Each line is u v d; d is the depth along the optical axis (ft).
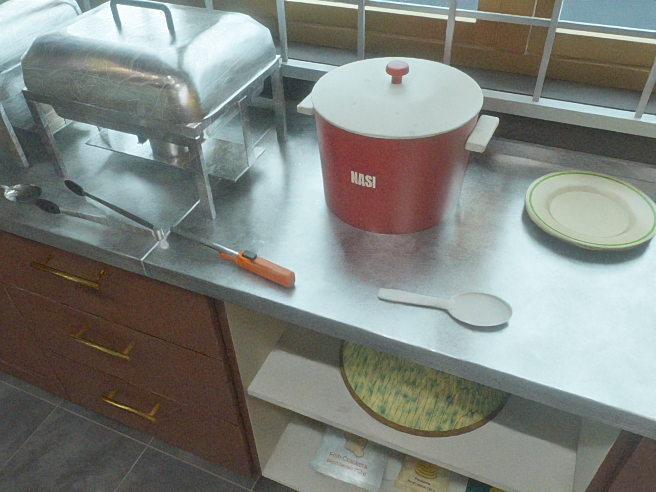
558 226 3.143
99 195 3.630
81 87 3.141
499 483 3.444
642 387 2.438
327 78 3.241
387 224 3.194
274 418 4.706
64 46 3.156
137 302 3.644
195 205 3.524
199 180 3.220
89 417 5.643
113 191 3.658
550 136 3.672
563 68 3.644
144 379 4.366
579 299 2.828
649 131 3.300
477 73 3.802
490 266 3.025
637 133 3.335
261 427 4.472
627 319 2.722
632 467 2.687
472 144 2.912
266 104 4.381
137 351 4.103
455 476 4.671
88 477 5.176
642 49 3.428
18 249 3.857
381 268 3.042
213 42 3.126
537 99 3.482
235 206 3.495
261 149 3.794
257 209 3.465
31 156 4.011
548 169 3.680
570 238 3.044
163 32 3.212
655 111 3.346
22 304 4.416
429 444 3.649
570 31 3.559
